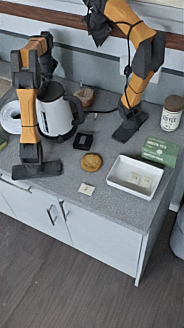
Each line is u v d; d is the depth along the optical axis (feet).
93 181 3.870
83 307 5.777
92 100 4.628
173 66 3.980
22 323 5.712
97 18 3.466
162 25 3.629
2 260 6.453
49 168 4.012
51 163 4.057
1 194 5.526
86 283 6.023
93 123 4.456
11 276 6.240
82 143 4.153
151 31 3.048
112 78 4.644
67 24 4.199
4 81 5.295
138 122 4.300
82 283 6.030
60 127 4.132
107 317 5.640
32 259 6.403
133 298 5.787
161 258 6.170
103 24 3.635
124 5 3.118
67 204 4.320
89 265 6.220
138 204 3.625
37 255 6.443
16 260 6.424
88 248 5.517
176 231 5.567
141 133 4.259
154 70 3.360
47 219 5.360
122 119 4.447
